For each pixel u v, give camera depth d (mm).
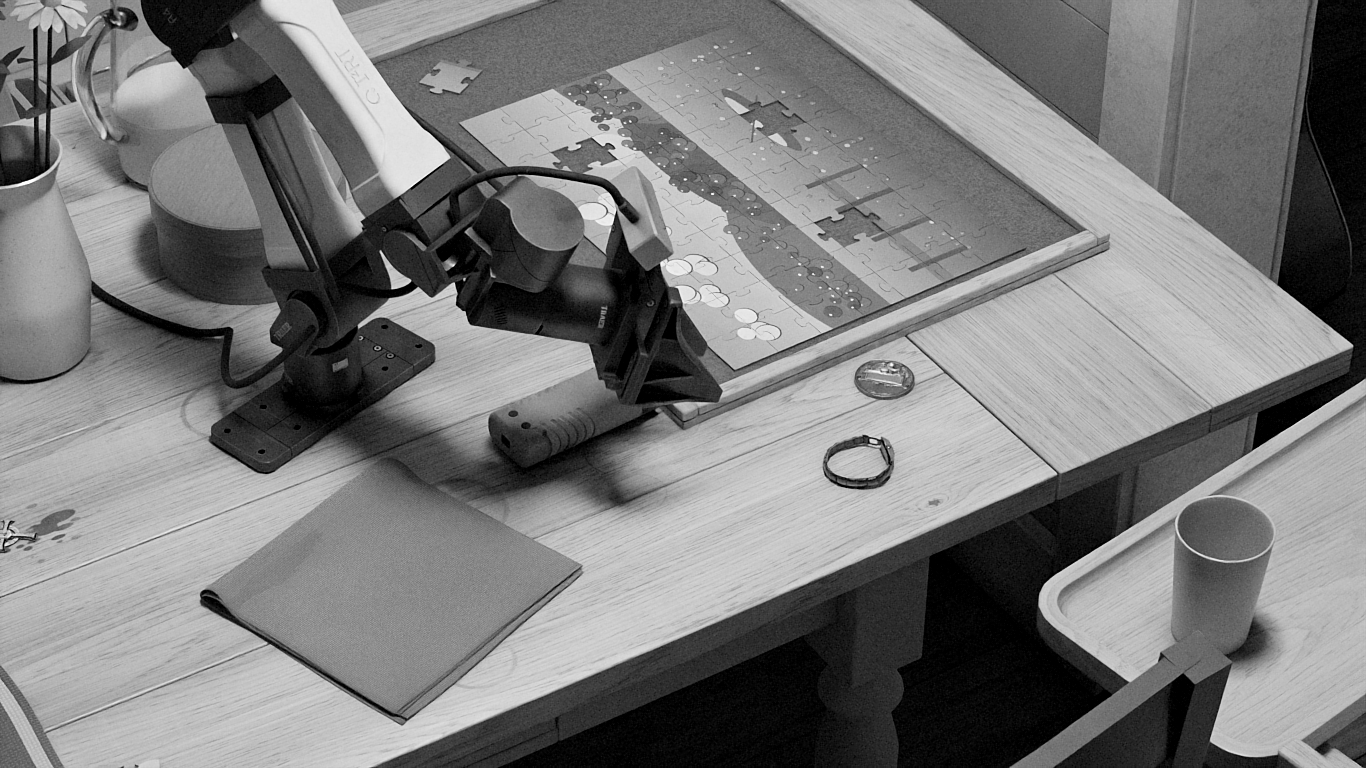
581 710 2331
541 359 2490
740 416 2433
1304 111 3347
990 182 2681
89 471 2374
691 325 2334
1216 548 2199
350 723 2154
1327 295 3474
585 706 2331
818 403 2446
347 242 2340
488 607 2245
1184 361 2494
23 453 2391
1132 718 1902
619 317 2243
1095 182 2701
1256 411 2485
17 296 2401
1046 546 3247
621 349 2251
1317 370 2503
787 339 2495
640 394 2280
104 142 2744
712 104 2774
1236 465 2339
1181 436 2444
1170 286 2577
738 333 2501
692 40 2862
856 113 2767
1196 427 2449
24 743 2128
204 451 2394
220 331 2497
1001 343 2511
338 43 2214
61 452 2392
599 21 2893
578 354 2496
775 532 2321
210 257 2521
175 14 2233
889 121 2757
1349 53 4309
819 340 2497
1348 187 4037
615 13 2904
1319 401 3669
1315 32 4354
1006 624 3353
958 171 2694
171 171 2563
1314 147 3374
